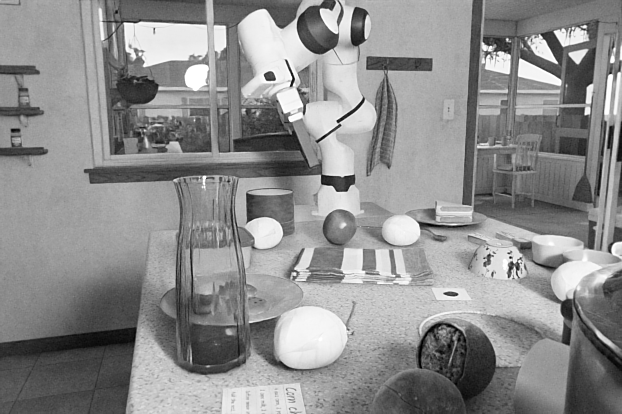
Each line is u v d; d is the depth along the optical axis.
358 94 1.652
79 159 2.440
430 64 2.855
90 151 2.448
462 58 2.924
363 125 1.680
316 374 0.532
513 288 0.789
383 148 2.835
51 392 2.176
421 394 0.374
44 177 2.411
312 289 0.787
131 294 2.624
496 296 0.755
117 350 2.560
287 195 1.113
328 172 1.710
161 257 0.964
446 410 0.370
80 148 2.433
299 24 1.071
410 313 0.692
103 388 2.207
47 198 2.430
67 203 2.460
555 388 0.399
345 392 0.497
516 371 0.536
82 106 2.403
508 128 7.386
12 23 2.264
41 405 2.080
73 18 2.328
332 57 1.566
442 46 2.875
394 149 2.903
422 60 2.838
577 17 6.054
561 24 6.301
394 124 2.799
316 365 0.528
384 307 0.714
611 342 0.208
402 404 0.373
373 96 2.810
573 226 5.295
